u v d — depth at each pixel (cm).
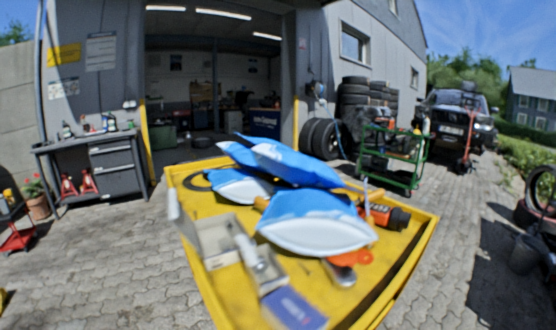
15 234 76.0
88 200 179.8
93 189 165.9
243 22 471.8
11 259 58.6
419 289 83.9
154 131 418.8
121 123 192.9
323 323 16.3
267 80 941.4
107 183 161.4
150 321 68.4
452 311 60.7
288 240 26.6
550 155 225.7
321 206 28.5
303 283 26.6
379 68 490.1
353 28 392.8
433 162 336.9
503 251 83.0
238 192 46.6
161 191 221.4
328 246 25.8
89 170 178.2
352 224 25.1
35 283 55.2
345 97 365.8
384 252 31.5
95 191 167.2
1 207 58.8
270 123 430.2
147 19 355.9
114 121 154.9
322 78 364.7
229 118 625.5
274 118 413.8
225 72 808.3
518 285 50.3
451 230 130.0
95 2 124.5
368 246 32.3
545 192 132.8
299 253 33.4
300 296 20.2
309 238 26.0
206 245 34.4
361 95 349.3
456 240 116.0
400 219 35.3
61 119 143.1
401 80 605.5
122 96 185.6
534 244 56.5
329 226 25.4
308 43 323.2
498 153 404.3
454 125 274.2
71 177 152.3
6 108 88.8
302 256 32.6
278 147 43.8
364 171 247.0
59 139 136.2
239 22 470.0
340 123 329.2
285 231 26.4
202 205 50.2
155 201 196.0
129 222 152.1
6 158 98.0
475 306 55.9
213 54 591.5
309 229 25.8
